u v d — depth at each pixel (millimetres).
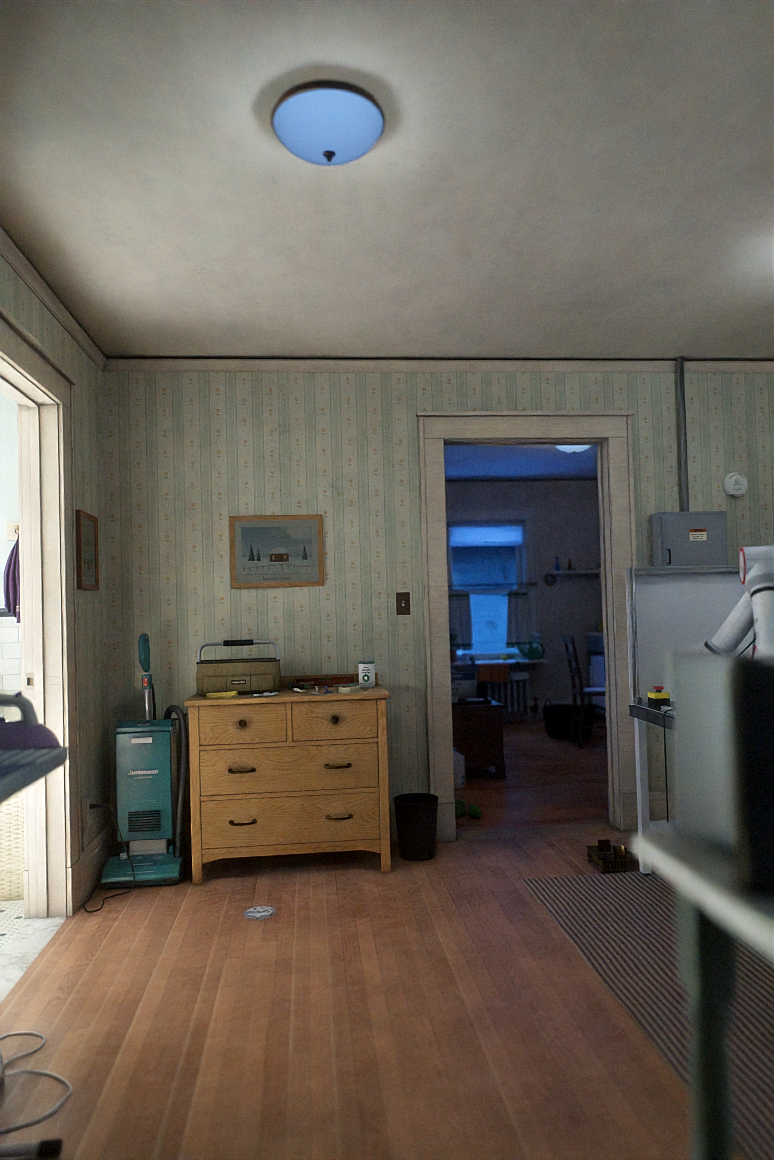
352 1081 1966
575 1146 1709
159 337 3611
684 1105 1837
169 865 3448
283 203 2455
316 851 3487
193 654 3869
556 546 8053
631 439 4098
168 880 3393
